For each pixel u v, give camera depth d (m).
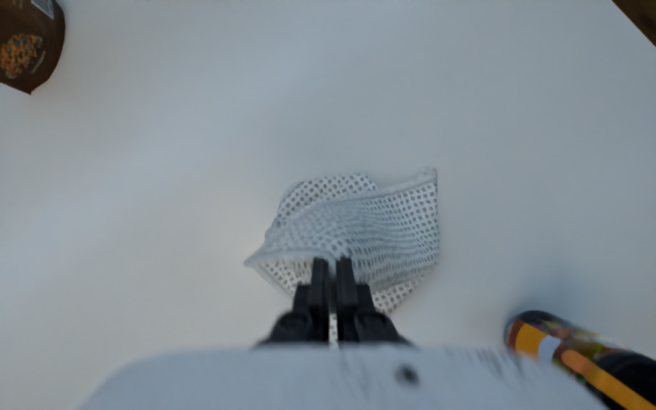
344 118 0.380
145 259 0.378
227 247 0.375
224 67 0.392
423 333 0.357
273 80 0.387
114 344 0.372
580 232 0.357
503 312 0.354
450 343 0.355
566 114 0.368
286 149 0.380
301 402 0.051
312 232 0.195
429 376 0.056
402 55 0.382
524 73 0.373
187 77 0.393
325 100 0.382
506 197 0.364
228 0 0.398
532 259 0.357
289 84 0.386
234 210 0.378
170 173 0.385
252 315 0.367
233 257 0.373
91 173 0.390
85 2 0.407
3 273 0.385
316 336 0.097
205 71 0.392
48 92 0.400
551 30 0.376
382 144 0.375
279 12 0.394
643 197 0.357
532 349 0.295
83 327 0.376
